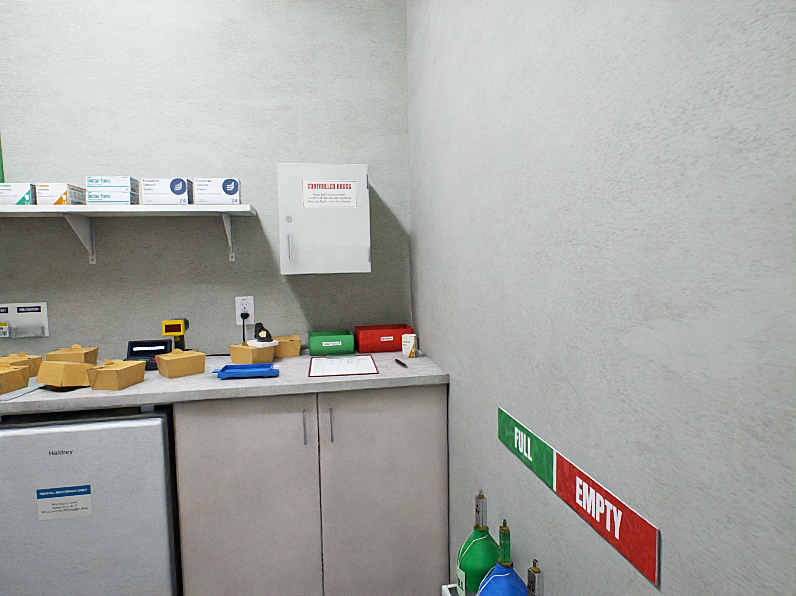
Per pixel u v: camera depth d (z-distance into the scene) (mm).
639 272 741
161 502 1565
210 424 1606
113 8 1966
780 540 534
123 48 1983
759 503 558
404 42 2175
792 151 507
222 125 2070
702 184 621
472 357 1480
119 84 1990
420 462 1742
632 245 755
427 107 1881
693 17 626
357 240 1968
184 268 2085
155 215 1992
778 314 528
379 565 1744
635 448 764
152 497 1559
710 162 608
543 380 1048
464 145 1486
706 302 621
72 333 2028
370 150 2184
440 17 1680
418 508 1753
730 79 576
